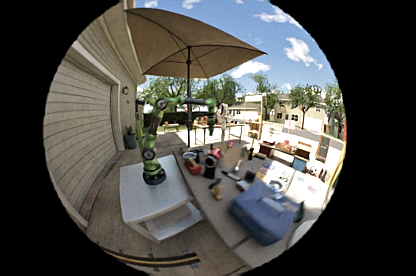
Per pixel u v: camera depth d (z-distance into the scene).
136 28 0.379
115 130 2.047
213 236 0.453
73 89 0.360
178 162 0.664
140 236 0.346
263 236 0.077
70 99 0.350
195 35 0.748
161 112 0.481
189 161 0.585
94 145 1.081
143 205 0.319
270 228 0.081
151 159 0.494
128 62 1.901
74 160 0.443
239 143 3.114
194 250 0.296
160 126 7.112
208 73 2.087
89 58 0.355
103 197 0.622
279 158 1.725
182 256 0.215
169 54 1.290
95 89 1.000
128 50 1.320
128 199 0.326
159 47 0.937
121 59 1.515
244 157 0.700
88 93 0.798
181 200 0.394
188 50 1.192
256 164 0.571
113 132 2.005
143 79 3.705
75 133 0.549
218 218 0.229
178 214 0.577
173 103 0.487
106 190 0.776
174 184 0.517
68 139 0.374
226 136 4.104
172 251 0.263
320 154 0.766
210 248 0.310
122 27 0.465
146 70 1.607
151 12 0.223
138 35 0.501
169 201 0.379
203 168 0.585
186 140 3.549
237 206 0.212
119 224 0.374
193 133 4.715
